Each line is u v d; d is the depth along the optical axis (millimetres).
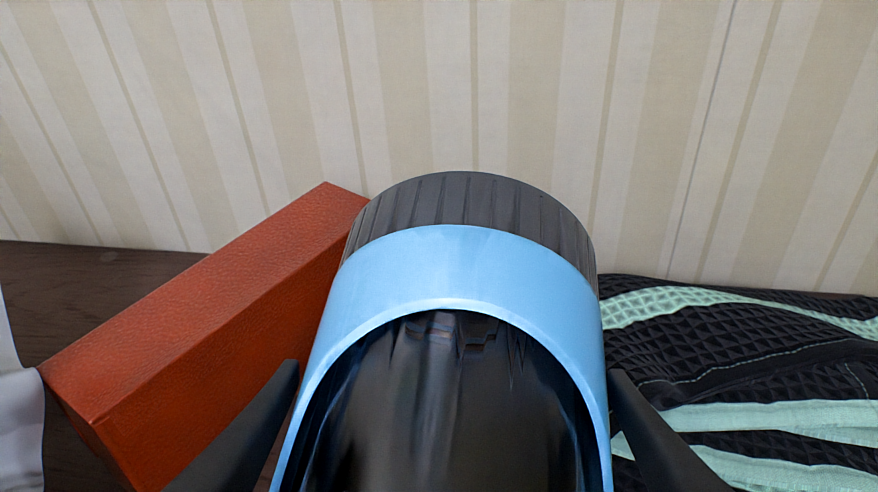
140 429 238
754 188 324
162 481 257
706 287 313
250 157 364
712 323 276
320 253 285
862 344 263
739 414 251
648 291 294
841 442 241
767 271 357
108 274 404
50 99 360
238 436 113
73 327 367
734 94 294
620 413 137
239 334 262
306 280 284
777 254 348
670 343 269
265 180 373
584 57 294
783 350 263
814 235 336
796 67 282
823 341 265
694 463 108
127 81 344
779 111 296
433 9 291
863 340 268
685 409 255
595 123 315
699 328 274
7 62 349
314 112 338
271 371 288
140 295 386
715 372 257
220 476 101
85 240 433
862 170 308
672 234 351
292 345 294
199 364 249
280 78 328
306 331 298
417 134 336
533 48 296
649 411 127
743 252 351
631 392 135
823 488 227
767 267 355
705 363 261
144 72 339
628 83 299
